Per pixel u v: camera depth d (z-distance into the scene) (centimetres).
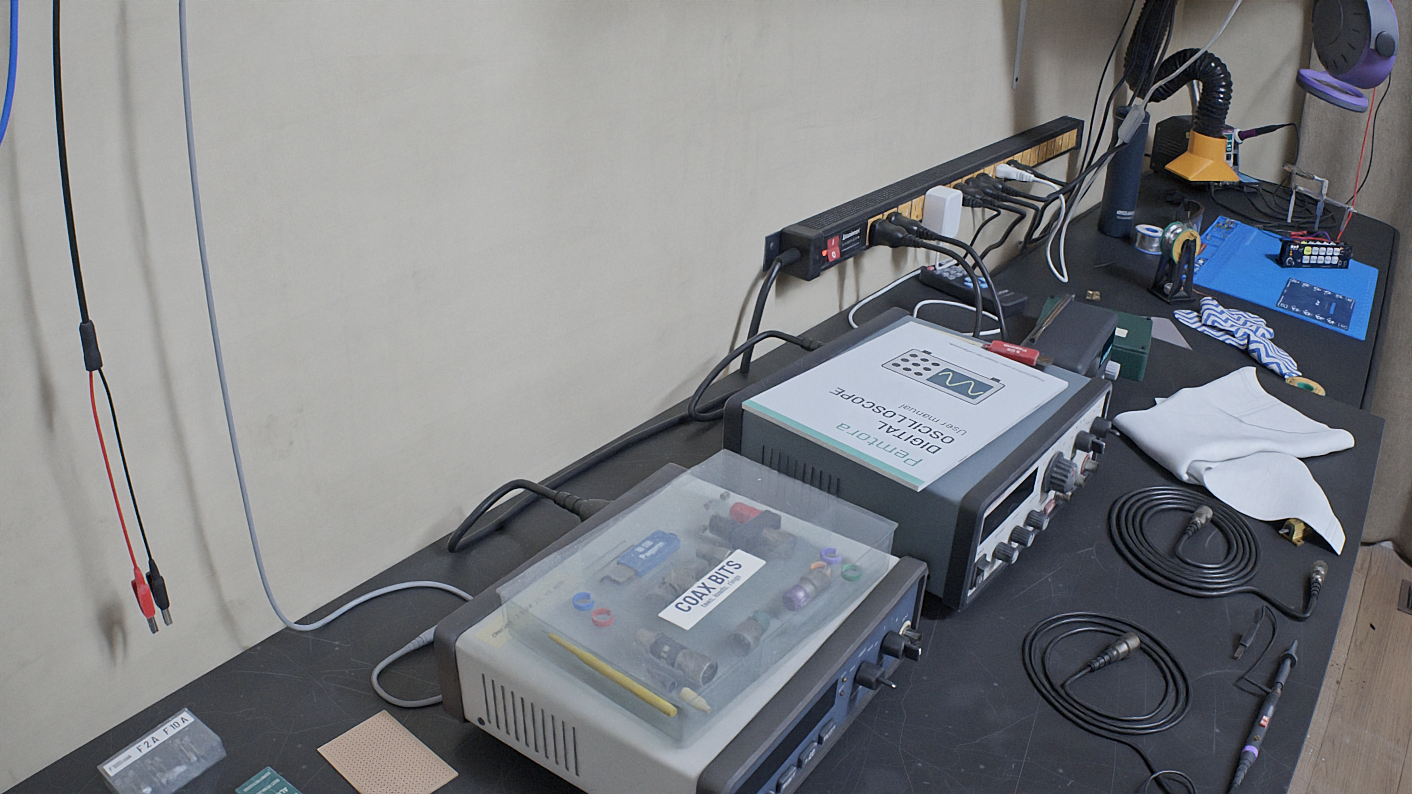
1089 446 78.8
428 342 72.0
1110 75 177.1
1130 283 146.7
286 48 55.4
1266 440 89.8
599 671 53.0
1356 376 123.9
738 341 104.3
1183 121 194.2
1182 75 168.2
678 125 86.4
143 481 56.2
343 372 66.6
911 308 117.9
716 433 91.8
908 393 77.8
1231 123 213.5
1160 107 212.9
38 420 49.1
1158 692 64.6
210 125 53.1
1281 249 158.5
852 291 120.5
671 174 87.8
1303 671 65.8
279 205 58.7
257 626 66.4
